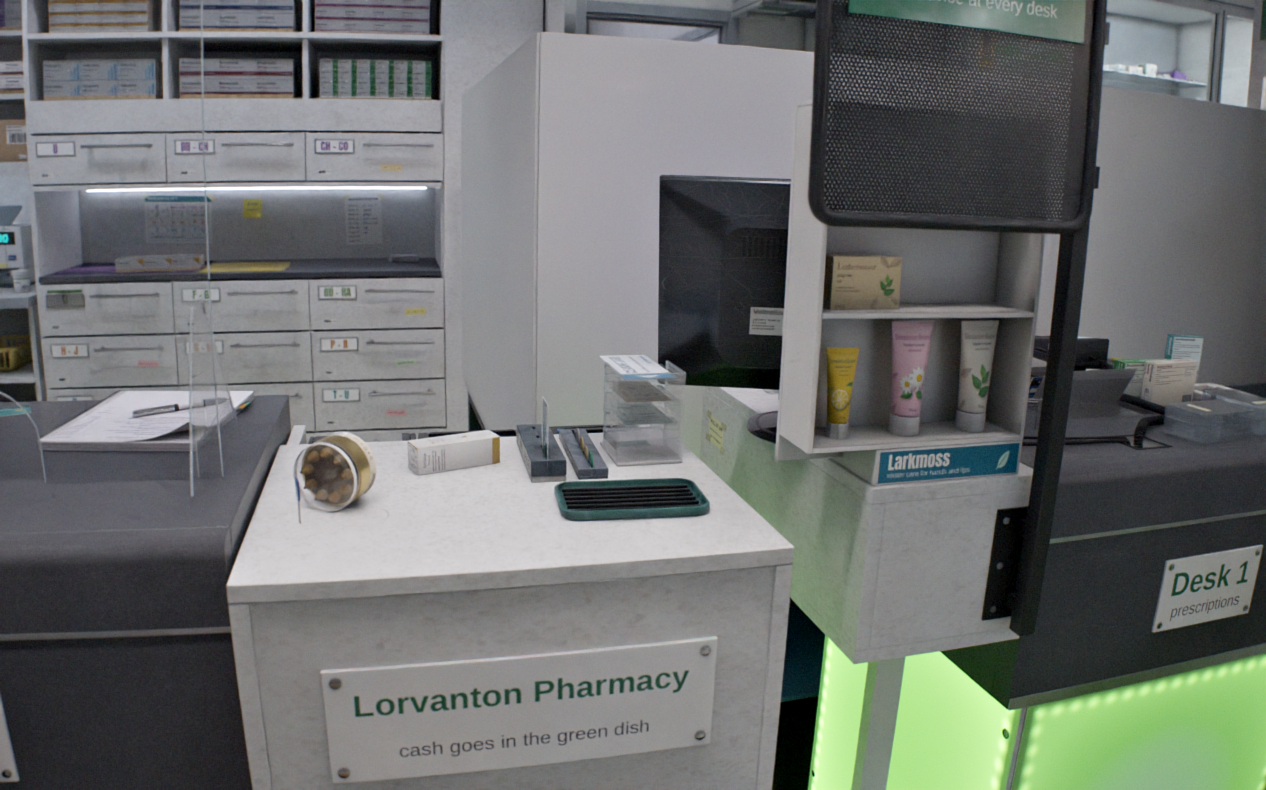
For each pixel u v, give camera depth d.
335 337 3.287
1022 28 0.903
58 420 1.205
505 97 1.843
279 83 3.106
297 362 3.273
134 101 2.947
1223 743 1.326
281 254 3.651
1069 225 0.964
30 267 3.283
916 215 0.917
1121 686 1.212
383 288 3.296
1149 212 1.903
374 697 0.861
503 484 1.112
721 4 4.515
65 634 0.808
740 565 0.931
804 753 2.142
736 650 0.955
